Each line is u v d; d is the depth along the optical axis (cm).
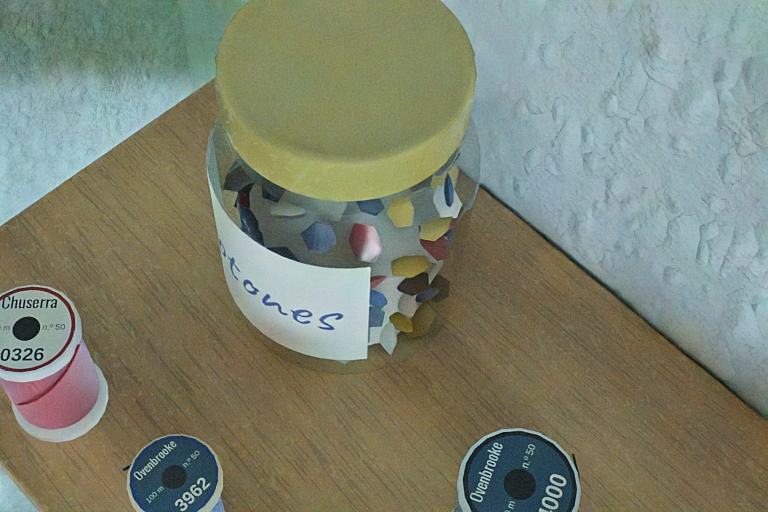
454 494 32.4
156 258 36.1
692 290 33.0
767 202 28.3
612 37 28.8
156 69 49.3
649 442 33.4
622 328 35.3
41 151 47.2
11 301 30.1
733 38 25.8
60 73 45.0
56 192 37.3
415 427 33.4
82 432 32.8
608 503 32.4
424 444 33.1
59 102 46.0
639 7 27.5
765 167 27.6
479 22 32.7
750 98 26.6
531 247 36.7
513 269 36.3
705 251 31.4
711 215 30.3
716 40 26.3
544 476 28.1
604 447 33.3
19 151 46.2
